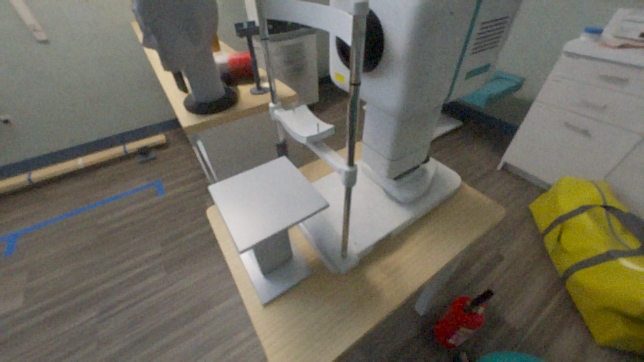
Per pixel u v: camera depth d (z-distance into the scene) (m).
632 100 1.232
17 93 1.788
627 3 1.483
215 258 1.423
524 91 2.069
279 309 0.518
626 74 1.217
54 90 1.885
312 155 2.122
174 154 2.175
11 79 1.737
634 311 0.943
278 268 0.573
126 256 1.444
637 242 1.124
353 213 0.652
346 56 0.420
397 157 0.578
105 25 1.852
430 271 0.572
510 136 2.269
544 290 1.252
